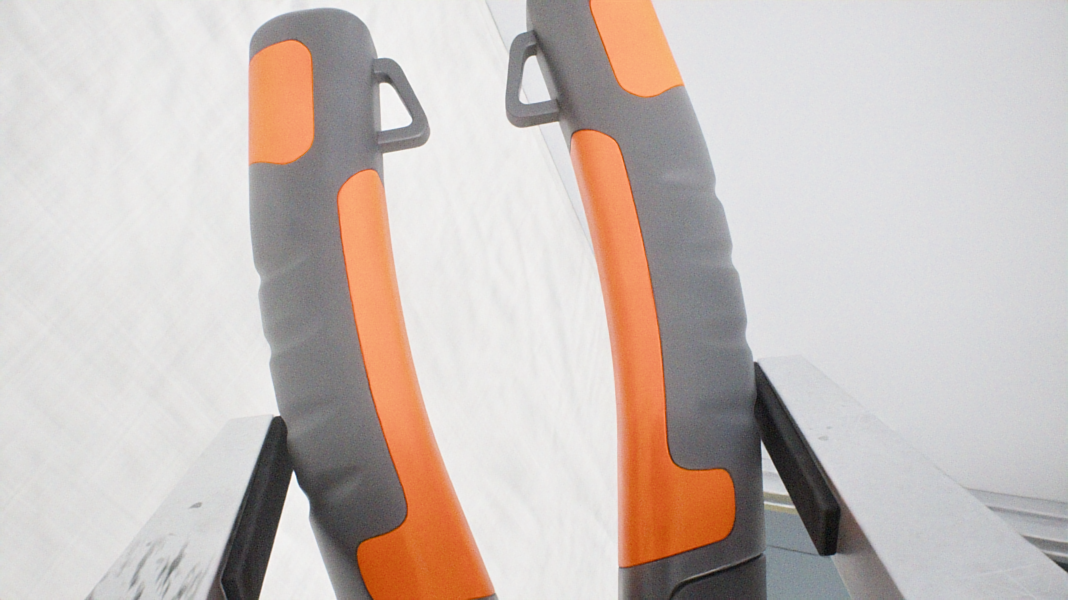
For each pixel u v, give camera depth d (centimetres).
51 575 38.5
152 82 41.5
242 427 12.3
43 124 37.2
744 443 11.3
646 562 10.8
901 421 80.9
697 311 11.6
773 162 64.6
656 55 12.8
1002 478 81.1
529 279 71.4
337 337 11.5
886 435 10.8
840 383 80.3
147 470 42.3
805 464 10.6
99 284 39.7
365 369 11.4
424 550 10.8
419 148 58.6
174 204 42.8
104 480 40.4
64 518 38.8
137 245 41.2
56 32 37.4
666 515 10.8
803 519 10.7
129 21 40.3
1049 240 60.1
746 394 11.6
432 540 10.8
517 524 71.8
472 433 65.6
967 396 74.9
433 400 61.3
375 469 11.0
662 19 59.4
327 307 11.6
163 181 42.2
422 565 10.7
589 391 81.5
